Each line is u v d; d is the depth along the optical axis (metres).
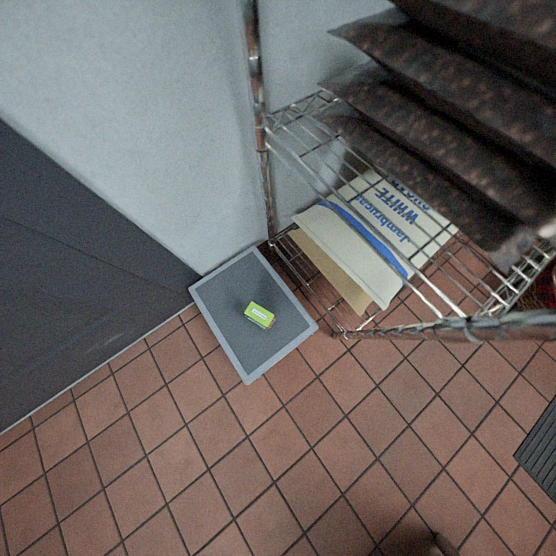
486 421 0.629
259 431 0.627
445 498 0.562
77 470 0.589
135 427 0.632
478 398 0.652
